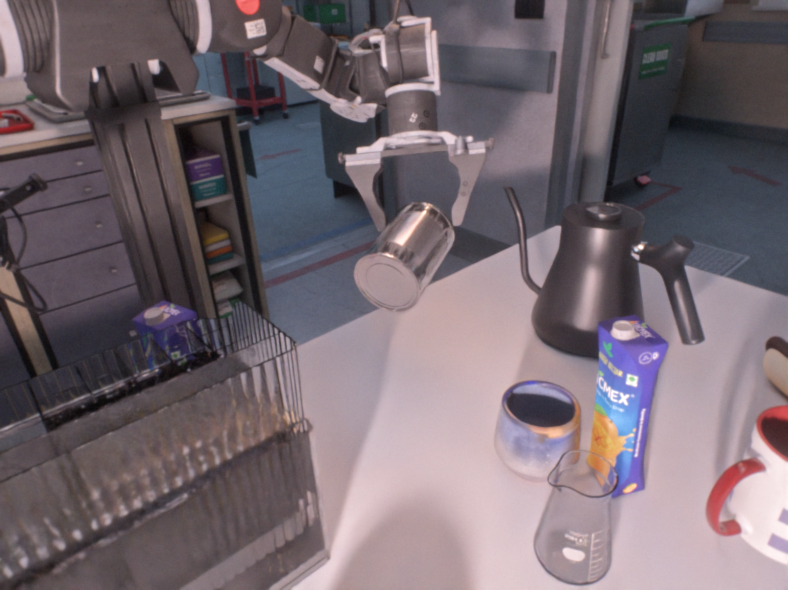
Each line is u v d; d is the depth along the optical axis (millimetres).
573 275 655
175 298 714
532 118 2247
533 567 438
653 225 2993
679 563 436
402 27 614
